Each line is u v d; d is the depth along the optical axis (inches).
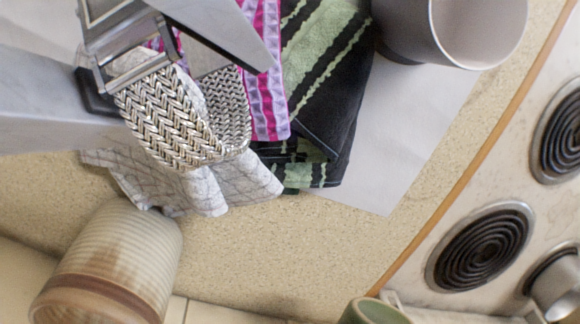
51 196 11.99
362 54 8.16
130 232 10.38
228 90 3.66
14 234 12.98
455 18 8.83
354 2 9.11
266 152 9.87
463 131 11.84
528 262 18.29
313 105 8.73
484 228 15.24
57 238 13.24
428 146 12.06
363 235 14.30
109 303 7.67
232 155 2.59
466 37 8.42
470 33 8.26
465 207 14.80
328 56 8.19
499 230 15.46
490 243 15.95
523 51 10.12
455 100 11.08
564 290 15.97
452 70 10.45
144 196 11.55
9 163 10.96
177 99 1.99
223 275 15.03
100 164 10.38
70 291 7.40
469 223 15.18
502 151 13.20
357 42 8.06
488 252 16.94
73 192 11.97
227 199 11.11
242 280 15.31
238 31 2.00
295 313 17.16
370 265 15.46
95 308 7.29
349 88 8.47
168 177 9.42
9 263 11.91
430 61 7.64
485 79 10.70
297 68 8.28
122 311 7.78
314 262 14.97
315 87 8.52
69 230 13.02
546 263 18.09
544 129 12.67
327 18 7.95
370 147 11.90
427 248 16.09
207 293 15.72
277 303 16.52
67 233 13.11
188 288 15.44
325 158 10.04
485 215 15.21
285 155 10.16
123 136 2.33
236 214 13.11
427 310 19.10
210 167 9.44
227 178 9.83
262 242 14.03
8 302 10.40
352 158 12.09
